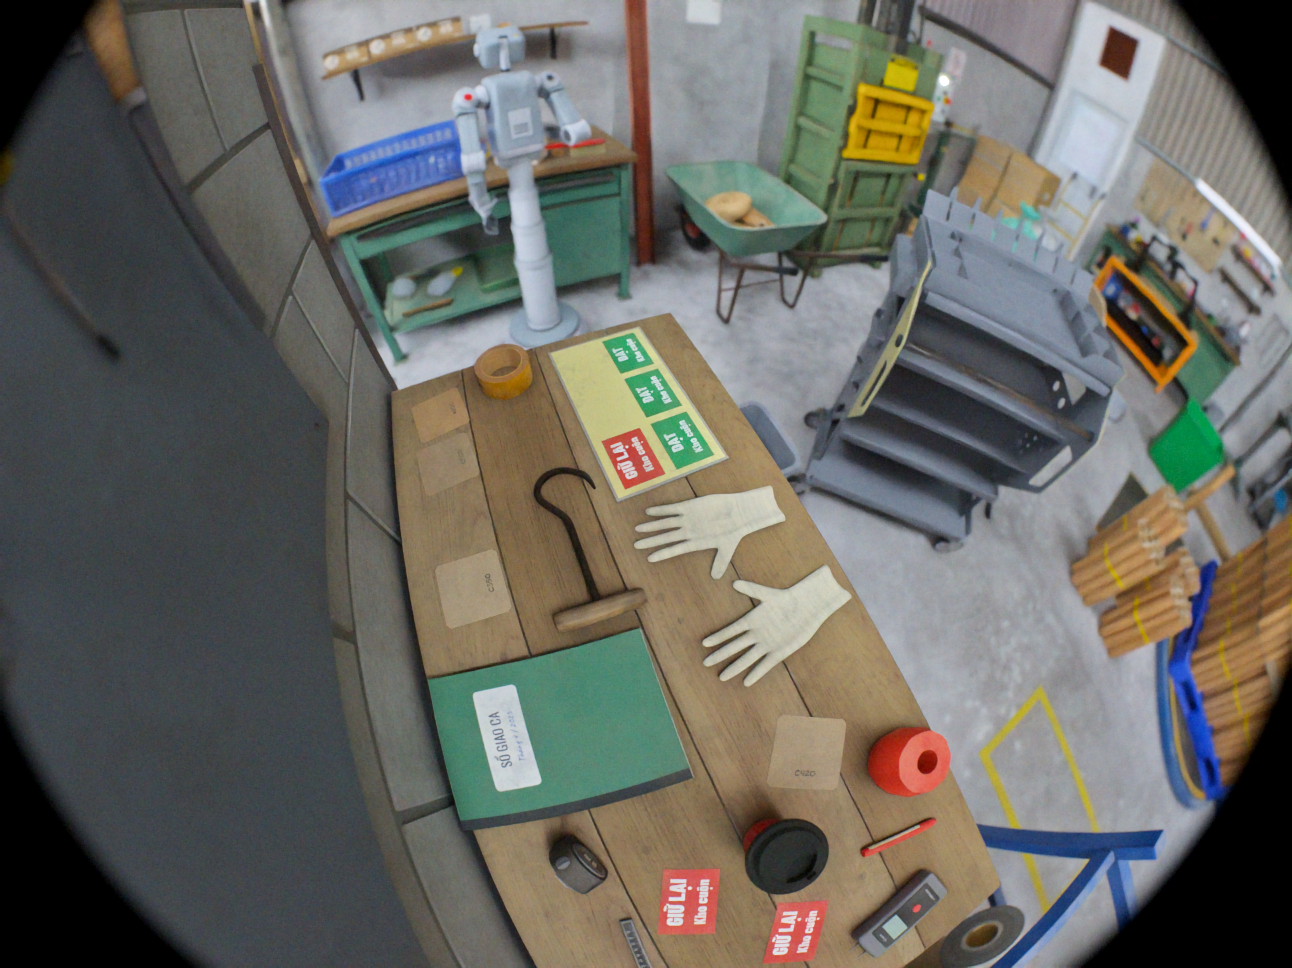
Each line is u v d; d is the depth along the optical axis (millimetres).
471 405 781
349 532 471
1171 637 953
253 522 260
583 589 586
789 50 1952
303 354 459
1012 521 1523
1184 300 1756
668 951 284
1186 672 749
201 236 185
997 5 1666
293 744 197
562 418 764
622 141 2198
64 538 81
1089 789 738
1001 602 1311
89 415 111
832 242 2407
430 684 482
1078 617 1211
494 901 322
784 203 2094
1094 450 1757
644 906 328
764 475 698
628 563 610
